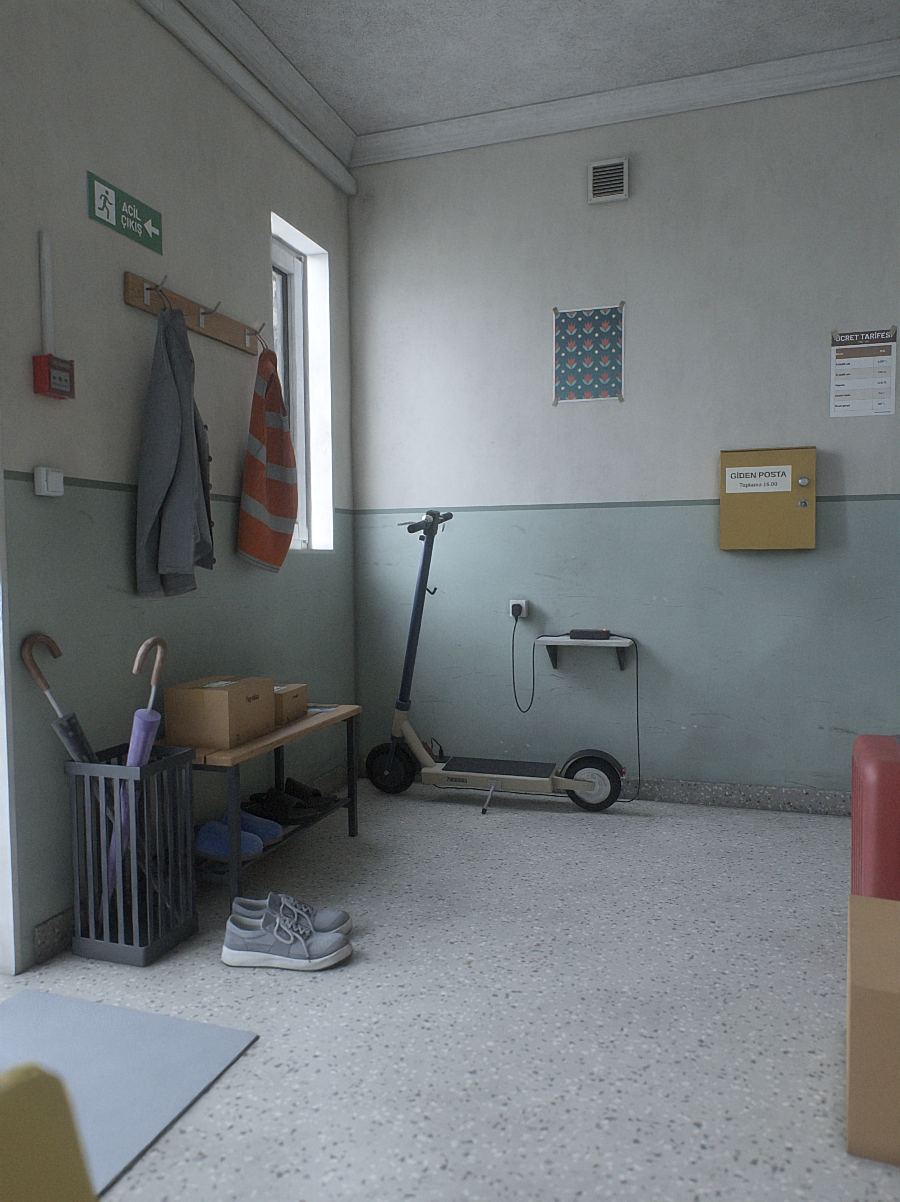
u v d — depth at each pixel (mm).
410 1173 1353
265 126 3037
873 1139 1369
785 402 3170
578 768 3234
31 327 2044
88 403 2224
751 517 3106
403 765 3470
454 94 3251
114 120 2308
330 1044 1714
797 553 3184
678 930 2219
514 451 3505
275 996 1904
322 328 3531
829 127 3076
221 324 2758
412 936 2199
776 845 2859
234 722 2359
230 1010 1847
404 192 3597
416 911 2354
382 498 3701
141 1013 1825
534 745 3542
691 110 3219
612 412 3372
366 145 3591
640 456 3346
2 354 1964
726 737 3298
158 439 2323
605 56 3013
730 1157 1382
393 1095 1550
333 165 3455
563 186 3387
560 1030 1757
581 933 2207
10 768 1995
